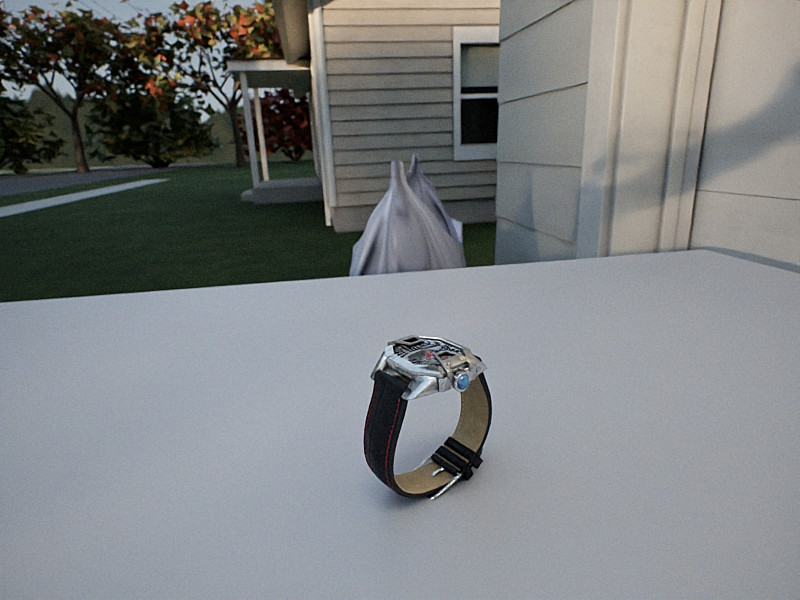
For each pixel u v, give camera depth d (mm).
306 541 258
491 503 279
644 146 1044
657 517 264
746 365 430
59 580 242
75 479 316
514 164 1579
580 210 1168
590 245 1139
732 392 386
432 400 392
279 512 279
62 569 248
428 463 316
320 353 491
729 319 535
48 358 509
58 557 256
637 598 219
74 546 262
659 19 977
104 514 284
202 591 232
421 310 605
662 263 775
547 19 1296
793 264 865
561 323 544
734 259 780
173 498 294
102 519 280
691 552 242
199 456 333
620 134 1030
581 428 347
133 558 252
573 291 654
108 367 481
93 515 284
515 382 416
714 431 337
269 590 230
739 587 223
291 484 302
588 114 1102
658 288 652
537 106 1389
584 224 1156
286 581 235
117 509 288
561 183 1293
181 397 415
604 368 434
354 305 635
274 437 351
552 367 440
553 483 293
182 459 331
